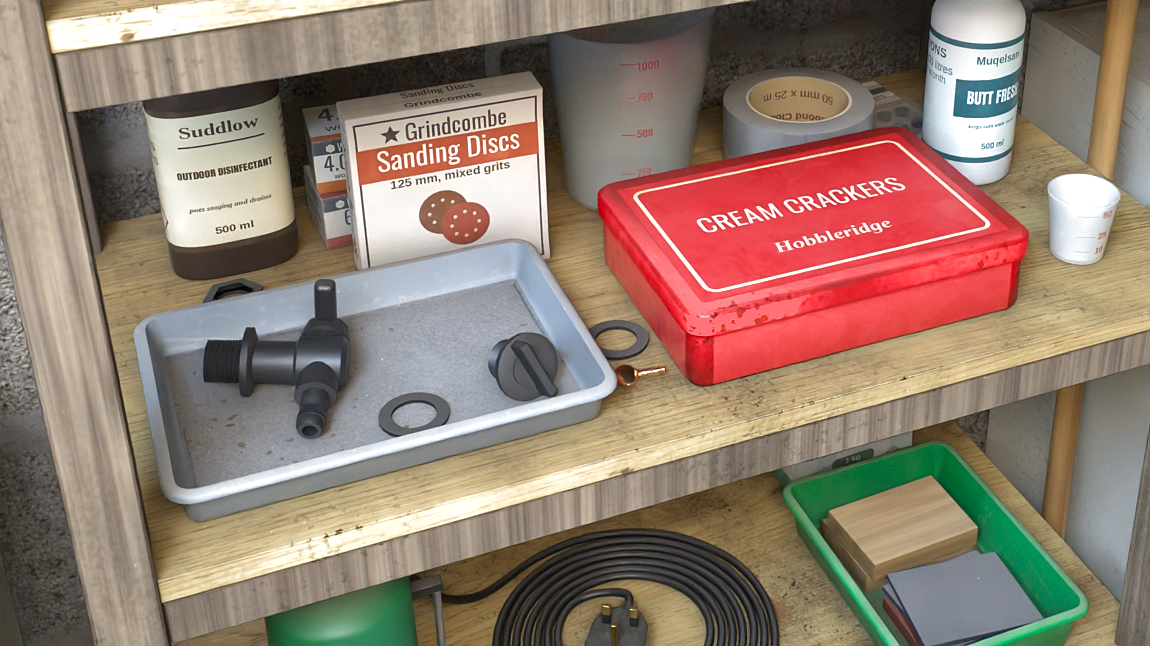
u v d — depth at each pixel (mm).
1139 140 1331
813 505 1363
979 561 1284
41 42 674
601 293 1060
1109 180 1204
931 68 1174
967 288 1018
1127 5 1207
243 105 1027
